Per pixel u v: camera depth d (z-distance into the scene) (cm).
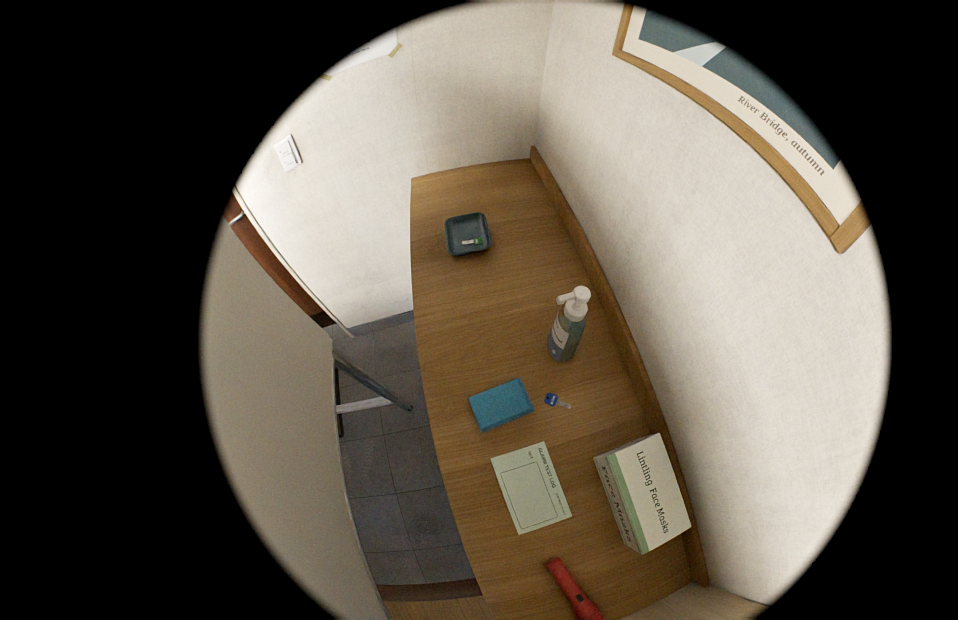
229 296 24.2
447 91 53.2
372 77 39.5
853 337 13.8
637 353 53.2
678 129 27.0
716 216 27.3
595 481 47.8
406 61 39.7
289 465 33.4
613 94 35.3
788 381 22.3
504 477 46.5
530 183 77.4
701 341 35.9
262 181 45.4
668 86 24.3
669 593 38.5
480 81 53.4
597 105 40.9
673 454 46.1
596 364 56.9
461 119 63.2
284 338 41.0
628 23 21.1
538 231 69.3
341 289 107.2
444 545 107.4
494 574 38.9
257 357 31.4
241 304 27.6
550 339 53.0
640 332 51.8
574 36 35.2
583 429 51.5
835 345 16.0
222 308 22.4
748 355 27.8
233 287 25.2
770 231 20.8
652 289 44.8
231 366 23.9
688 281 35.8
